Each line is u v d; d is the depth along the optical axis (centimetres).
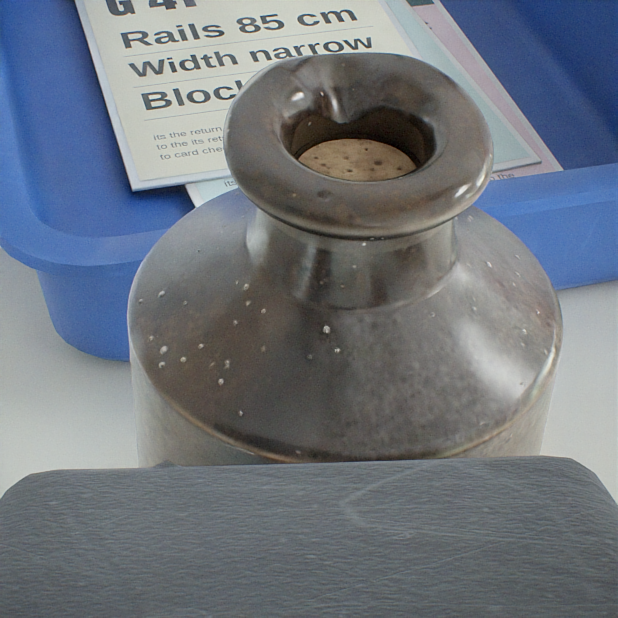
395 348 20.6
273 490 6.8
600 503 6.5
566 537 6.0
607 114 46.5
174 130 45.2
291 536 6.2
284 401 20.5
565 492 6.6
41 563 5.9
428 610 5.3
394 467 7.1
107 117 46.6
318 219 19.2
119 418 36.9
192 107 46.2
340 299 20.6
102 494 6.8
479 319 21.4
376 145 21.6
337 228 19.2
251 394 20.6
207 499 6.7
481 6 52.9
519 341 21.7
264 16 50.7
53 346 38.8
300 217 19.3
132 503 6.7
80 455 35.8
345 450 20.2
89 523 6.4
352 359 20.5
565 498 6.5
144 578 5.7
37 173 43.8
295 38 49.6
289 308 20.8
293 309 20.8
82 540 6.2
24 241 34.3
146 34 49.6
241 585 5.6
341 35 49.9
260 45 49.2
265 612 5.3
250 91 20.8
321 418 20.4
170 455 22.0
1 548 6.1
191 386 21.0
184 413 20.9
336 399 20.4
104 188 43.7
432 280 21.0
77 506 6.7
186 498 6.7
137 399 22.7
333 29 50.2
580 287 41.3
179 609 5.4
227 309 21.3
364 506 6.5
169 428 21.5
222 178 43.6
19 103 46.5
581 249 39.5
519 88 48.7
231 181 43.5
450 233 21.1
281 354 20.7
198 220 23.6
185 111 46.0
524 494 6.6
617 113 45.9
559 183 36.7
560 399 37.9
